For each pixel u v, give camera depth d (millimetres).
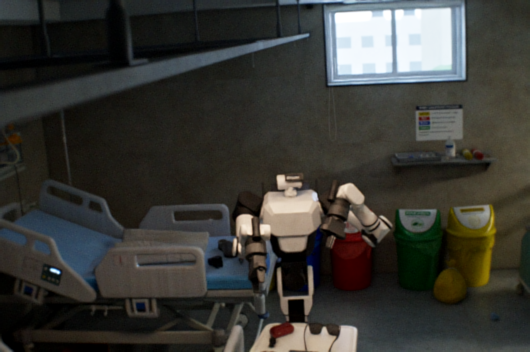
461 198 5571
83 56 1598
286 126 5582
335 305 5186
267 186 5721
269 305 5270
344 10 5360
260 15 5388
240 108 5586
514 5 5157
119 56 625
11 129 4867
